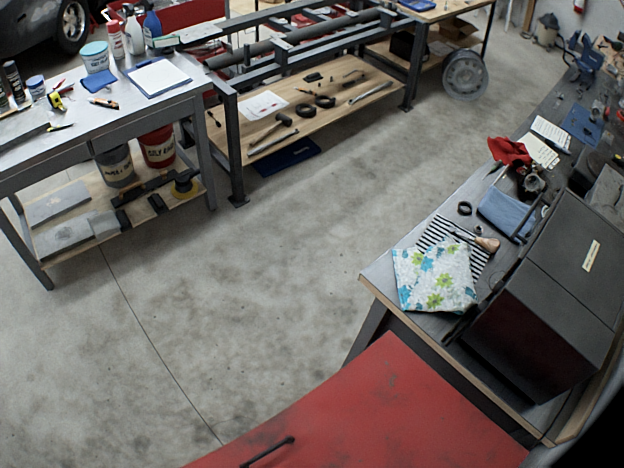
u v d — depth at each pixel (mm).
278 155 2568
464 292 808
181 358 1572
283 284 1888
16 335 1559
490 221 1016
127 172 2114
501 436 537
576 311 520
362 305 1771
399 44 3158
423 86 3267
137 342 1622
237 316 1752
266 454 562
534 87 3306
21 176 1409
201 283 1895
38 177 1465
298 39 2252
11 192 1408
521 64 3673
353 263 1966
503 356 636
